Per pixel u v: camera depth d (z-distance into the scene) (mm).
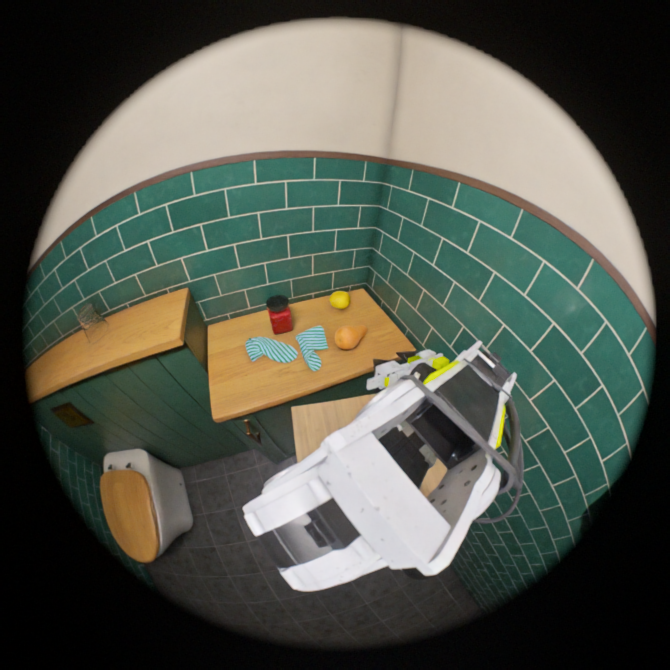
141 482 459
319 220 542
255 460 1003
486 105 165
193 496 781
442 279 459
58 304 231
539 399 281
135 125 132
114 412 406
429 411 164
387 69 243
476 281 374
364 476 59
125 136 135
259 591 459
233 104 234
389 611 391
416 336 608
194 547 560
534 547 188
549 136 104
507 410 157
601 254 122
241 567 553
